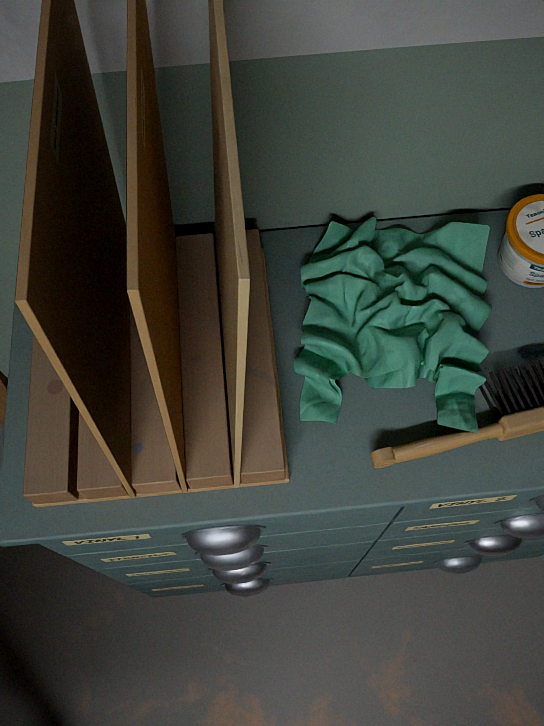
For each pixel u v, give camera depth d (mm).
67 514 685
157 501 689
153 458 655
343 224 837
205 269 750
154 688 1381
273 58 603
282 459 652
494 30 597
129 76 375
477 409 725
